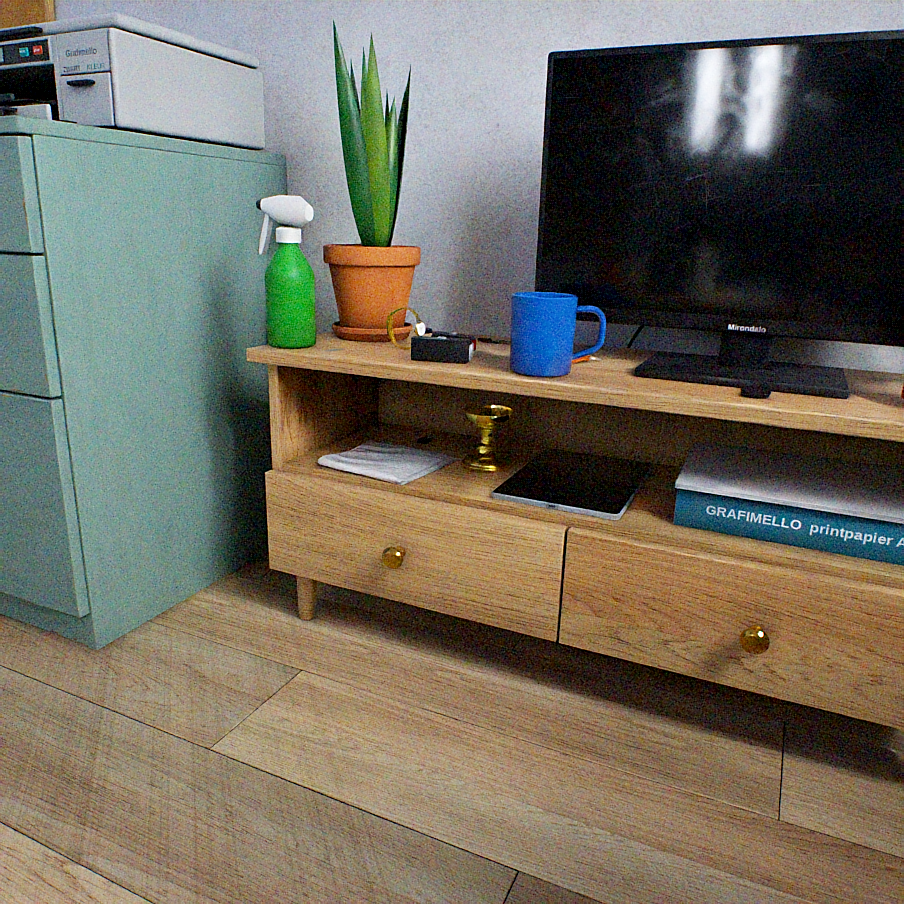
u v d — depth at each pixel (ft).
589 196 3.132
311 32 4.259
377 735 3.099
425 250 4.300
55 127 3.044
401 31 4.035
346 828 2.615
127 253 3.467
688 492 2.977
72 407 3.318
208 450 4.162
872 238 2.738
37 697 3.274
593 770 2.930
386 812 2.691
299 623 3.952
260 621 3.960
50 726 3.089
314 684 3.431
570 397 2.851
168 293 3.730
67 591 3.513
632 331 3.916
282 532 3.702
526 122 3.876
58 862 2.432
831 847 2.580
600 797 2.790
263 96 4.496
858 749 3.083
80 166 3.176
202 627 3.884
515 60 3.820
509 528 3.151
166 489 3.914
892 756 3.044
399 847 2.541
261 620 3.970
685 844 2.581
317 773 2.873
